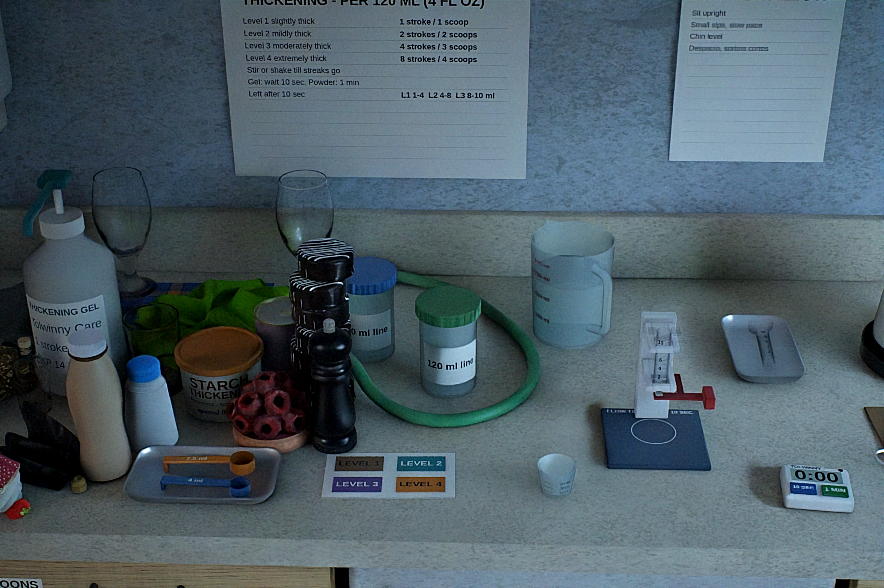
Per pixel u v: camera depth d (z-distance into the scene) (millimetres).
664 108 1832
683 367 1716
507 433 1585
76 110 1872
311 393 1621
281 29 1799
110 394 1458
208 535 1419
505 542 1405
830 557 1392
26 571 1497
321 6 1781
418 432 1589
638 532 1418
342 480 1499
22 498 1455
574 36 1789
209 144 1888
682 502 1464
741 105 1821
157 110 1867
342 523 1435
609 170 1880
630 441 1555
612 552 1402
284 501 1471
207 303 1802
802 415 1615
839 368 1711
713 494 1476
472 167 1883
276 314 1667
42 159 1911
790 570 1403
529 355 1717
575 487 1489
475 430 1591
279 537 1415
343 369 1507
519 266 1934
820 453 1544
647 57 1798
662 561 1405
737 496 1472
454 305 1616
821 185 1876
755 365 1713
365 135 1867
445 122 1852
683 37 1779
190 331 1760
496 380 1691
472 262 1935
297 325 1582
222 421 1610
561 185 1894
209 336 1643
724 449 1553
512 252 1924
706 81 1807
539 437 1577
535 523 1433
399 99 1839
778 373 1695
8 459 1448
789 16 1759
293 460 1540
